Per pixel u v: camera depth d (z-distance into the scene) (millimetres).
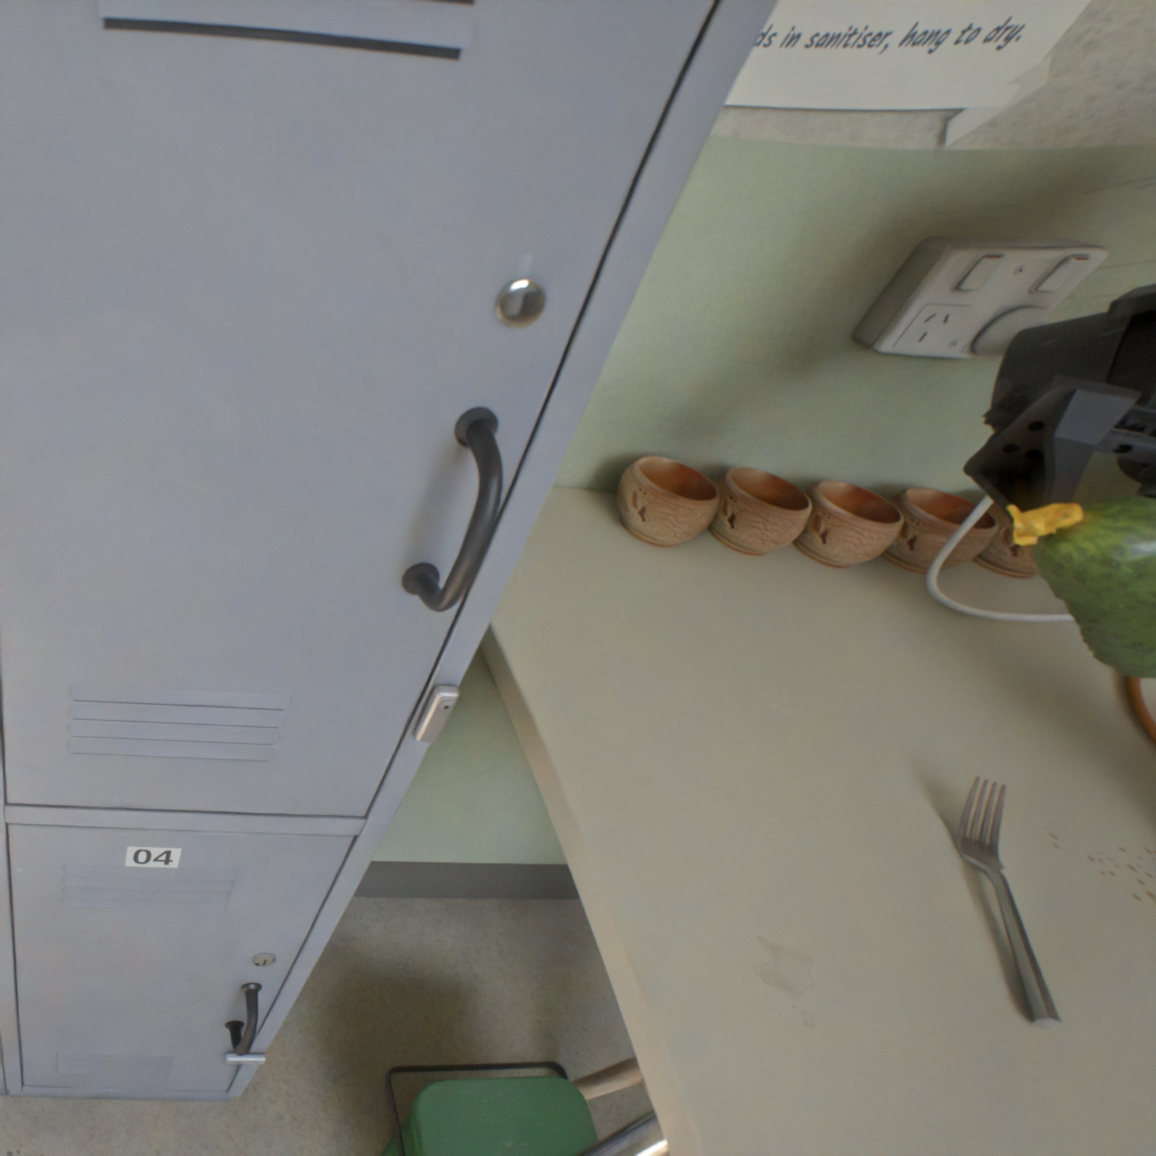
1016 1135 360
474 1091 905
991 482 419
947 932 436
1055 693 588
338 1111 1085
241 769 561
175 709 519
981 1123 363
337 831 611
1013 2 478
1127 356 421
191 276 327
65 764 561
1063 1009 405
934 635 634
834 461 716
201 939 734
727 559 692
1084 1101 372
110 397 369
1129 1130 364
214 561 436
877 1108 367
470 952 1250
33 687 508
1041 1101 371
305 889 671
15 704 519
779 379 661
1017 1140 358
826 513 669
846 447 705
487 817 1154
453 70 265
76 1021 872
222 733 533
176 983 800
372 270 321
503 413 365
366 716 520
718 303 618
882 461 713
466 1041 1152
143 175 298
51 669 497
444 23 254
